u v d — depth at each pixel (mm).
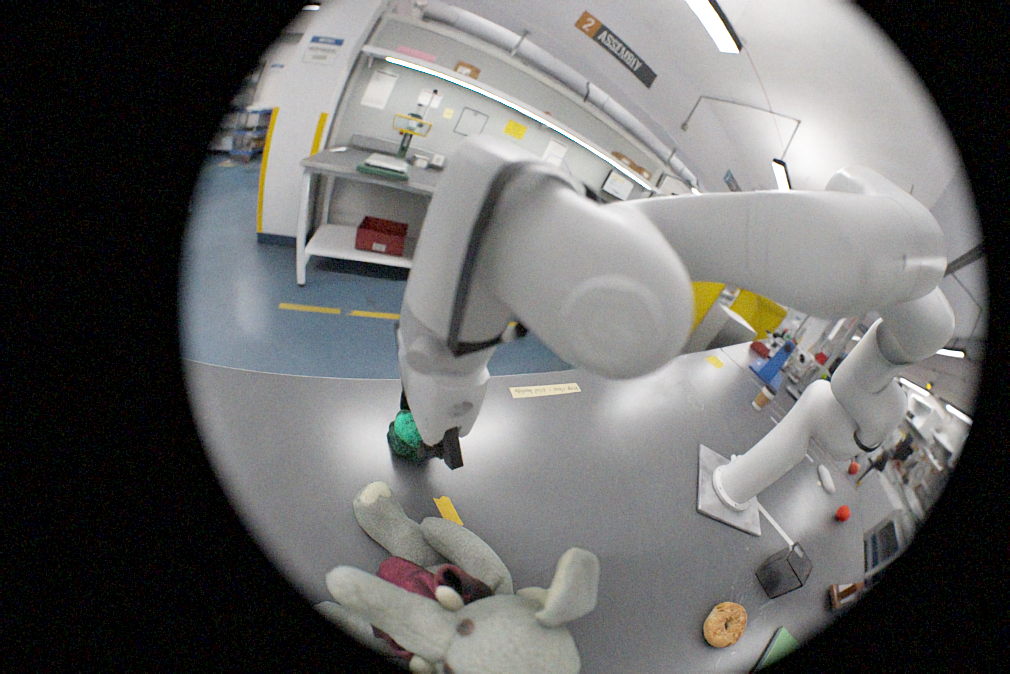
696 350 2879
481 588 106
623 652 123
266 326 772
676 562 270
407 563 116
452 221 108
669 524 336
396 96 1304
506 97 1594
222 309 546
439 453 200
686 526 340
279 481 115
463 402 190
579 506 317
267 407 161
